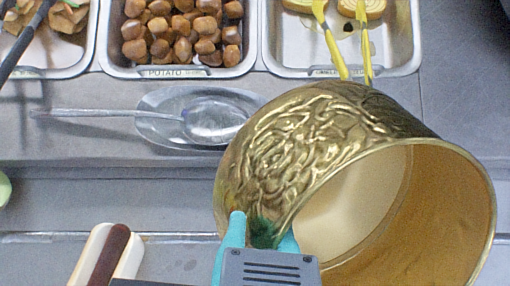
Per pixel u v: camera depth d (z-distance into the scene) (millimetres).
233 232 247
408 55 603
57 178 614
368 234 386
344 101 289
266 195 265
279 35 669
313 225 387
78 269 542
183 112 562
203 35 630
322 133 267
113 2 621
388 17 672
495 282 568
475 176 282
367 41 557
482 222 296
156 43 612
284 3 671
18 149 568
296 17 677
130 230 593
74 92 587
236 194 289
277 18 675
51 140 571
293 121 283
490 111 570
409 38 604
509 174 605
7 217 600
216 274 216
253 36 598
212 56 641
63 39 673
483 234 297
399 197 378
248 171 285
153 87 587
